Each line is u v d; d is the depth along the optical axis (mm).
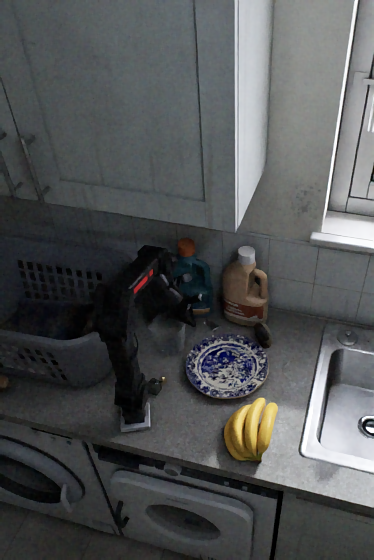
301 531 1619
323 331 1697
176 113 1031
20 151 1194
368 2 1182
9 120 1141
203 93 978
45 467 1711
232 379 1560
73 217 1735
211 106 992
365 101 1354
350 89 1326
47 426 1465
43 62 1031
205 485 1565
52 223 1782
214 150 1057
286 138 1343
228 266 1613
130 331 1200
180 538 1832
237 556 1791
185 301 1452
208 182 1115
